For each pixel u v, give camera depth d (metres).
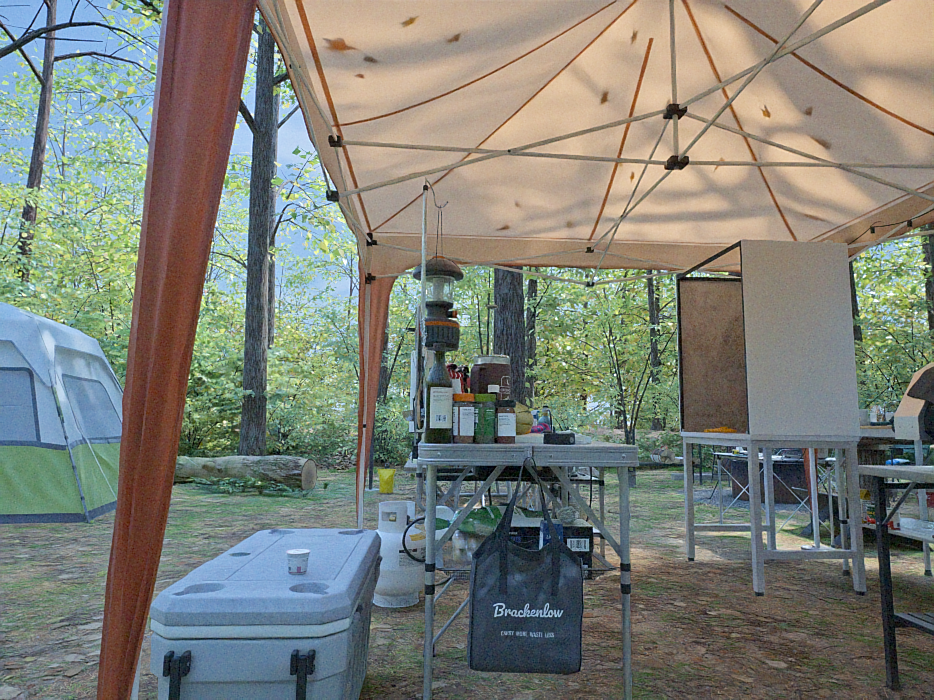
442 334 2.233
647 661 2.190
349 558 1.710
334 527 4.874
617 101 3.261
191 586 1.406
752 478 3.129
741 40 2.883
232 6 1.044
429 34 2.165
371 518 5.353
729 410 4.029
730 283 4.141
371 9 1.941
